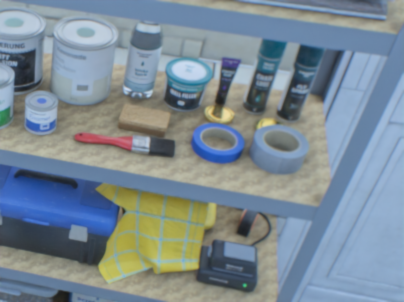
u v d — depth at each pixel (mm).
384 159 1872
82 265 1816
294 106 1592
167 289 1766
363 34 1150
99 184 1780
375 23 1158
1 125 1567
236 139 1531
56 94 1664
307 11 1181
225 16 1187
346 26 1149
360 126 1267
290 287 1597
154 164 1499
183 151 1534
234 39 3356
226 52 3413
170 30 3390
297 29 1172
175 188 1478
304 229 2093
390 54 1160
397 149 1836
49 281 1799
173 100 1630
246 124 1613
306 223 2075
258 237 1909
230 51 3404
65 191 1760
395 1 1217
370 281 2188
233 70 1605
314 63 1509
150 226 1723
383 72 1185
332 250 2139
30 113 1531
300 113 1615
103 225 1702
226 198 1463
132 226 1754
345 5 1169
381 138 1830
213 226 1934
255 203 1454
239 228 1896
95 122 1601
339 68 1697
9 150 1520
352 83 1710
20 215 1748
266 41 1519
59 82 1633
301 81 1545
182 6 1193
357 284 2212
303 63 1516
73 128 1582
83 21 1630
